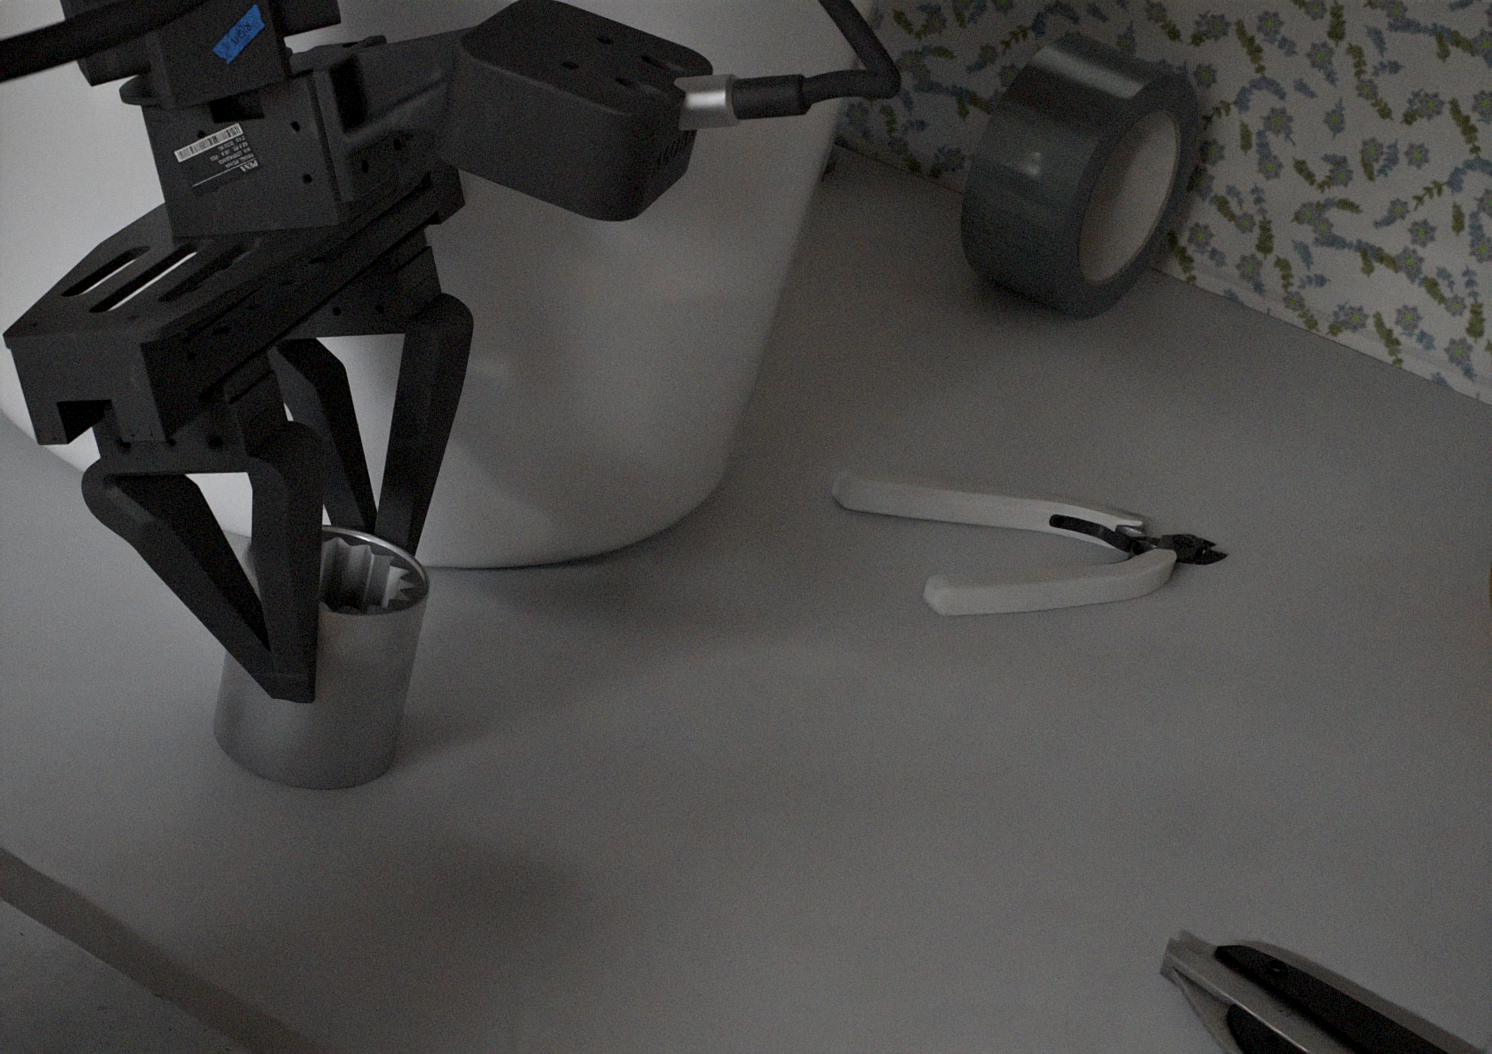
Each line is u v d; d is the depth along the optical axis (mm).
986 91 1191
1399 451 1031
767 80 519
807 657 738
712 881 618
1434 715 807
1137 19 1147
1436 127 1097
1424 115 1098
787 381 932
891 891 634
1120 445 957
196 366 525
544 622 717
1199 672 793
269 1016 529
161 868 566
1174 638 811
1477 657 858
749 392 785
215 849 578
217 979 535
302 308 566
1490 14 1072
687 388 735
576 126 511
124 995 508
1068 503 862
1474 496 1005
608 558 764
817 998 584
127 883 558
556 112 511
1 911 522
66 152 681
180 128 552
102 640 649
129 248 564
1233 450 983
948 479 885
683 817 642
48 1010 497
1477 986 659
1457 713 813
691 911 604
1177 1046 601
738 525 808
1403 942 671
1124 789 712
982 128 1197
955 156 1208
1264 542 904
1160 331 1094
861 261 1079
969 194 1044
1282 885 684
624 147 511
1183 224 1164
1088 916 645
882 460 886
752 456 861
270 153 548
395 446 622
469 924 577
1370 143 1113
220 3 522
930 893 637
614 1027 555
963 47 1190
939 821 671
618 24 547
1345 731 780
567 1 640
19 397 721
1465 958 671
